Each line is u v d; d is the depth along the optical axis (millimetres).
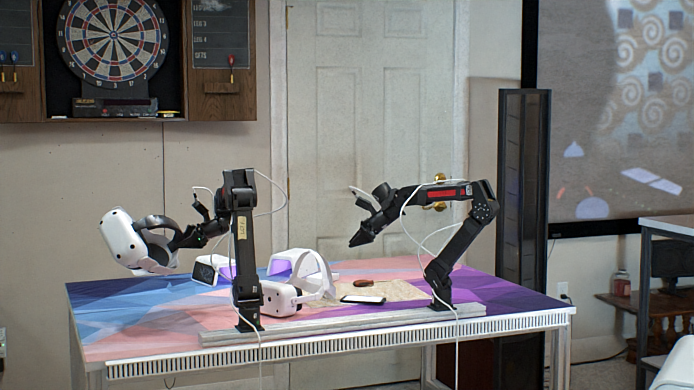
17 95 3325
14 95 3319
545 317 2616
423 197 2508
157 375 2205
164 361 2167
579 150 4415
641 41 4480
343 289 2917
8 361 3531
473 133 4196
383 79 4000
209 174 3748
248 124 3786
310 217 3942
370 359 4132
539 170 3584
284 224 3884
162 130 3654
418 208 4137
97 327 2449
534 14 4198
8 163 3448
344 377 4093
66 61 3448
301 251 3193
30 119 3359
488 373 3606
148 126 3631
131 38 3529
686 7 4561
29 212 3497
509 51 4218
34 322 3551
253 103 3631
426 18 4047
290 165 3880
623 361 4562
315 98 3889
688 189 4700
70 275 3583
